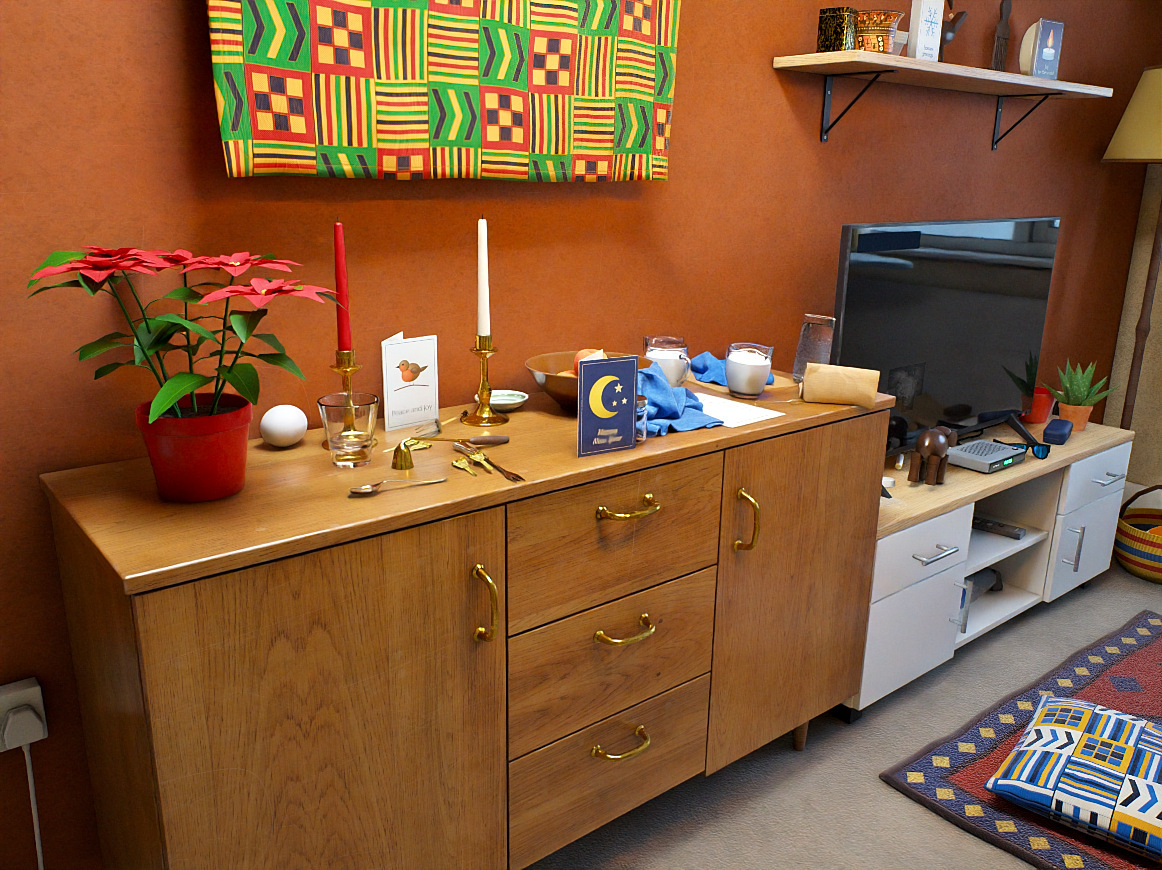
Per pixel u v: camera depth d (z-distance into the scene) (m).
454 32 1.478
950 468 2.407
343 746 1.215
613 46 1.682
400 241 1.596
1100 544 2.817
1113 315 3.512
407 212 1.592
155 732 1.050
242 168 1.315
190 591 1.040
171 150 1.338
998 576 2.661
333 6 1.348
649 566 1.512
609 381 1.420
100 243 1.307
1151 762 1.832
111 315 1.336
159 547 1.066
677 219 1.992
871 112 2.327
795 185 2.207
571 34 1.613
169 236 1.362
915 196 2.527
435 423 1.527
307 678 1.158
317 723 1.182
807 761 2.032
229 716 1.103
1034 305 2.609
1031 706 2.240
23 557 1.334
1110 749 1.875
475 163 1.555
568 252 1.828
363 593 1.182
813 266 2.317
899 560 2.076
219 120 1.275
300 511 1.184
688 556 1.568
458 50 1.490
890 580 2.071
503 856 1.448
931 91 2.466
